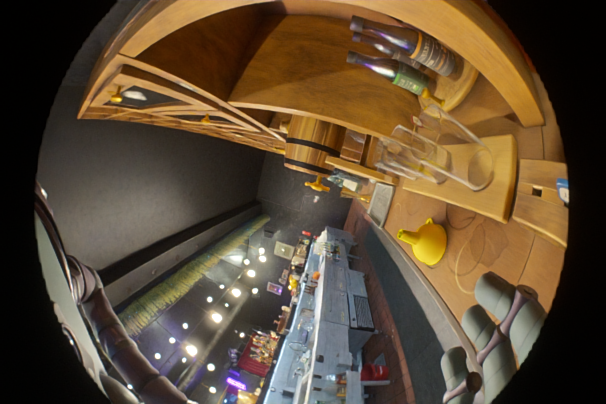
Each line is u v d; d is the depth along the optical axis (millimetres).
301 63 335
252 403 696
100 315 88
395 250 1867
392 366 912
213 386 3706
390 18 213
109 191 1115
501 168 75
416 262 231
